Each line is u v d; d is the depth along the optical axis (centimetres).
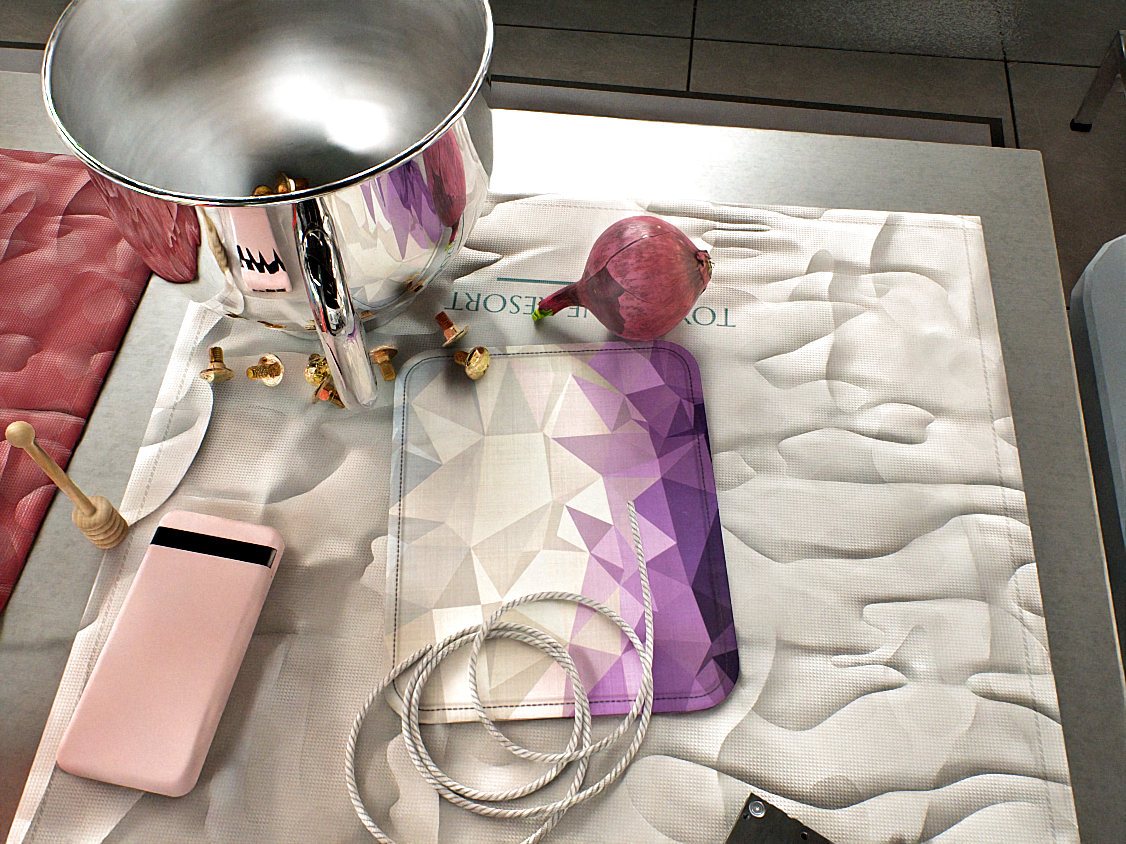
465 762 52.6
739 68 206.8
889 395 63.7
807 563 58.0
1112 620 56.4
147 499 60.3
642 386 63.9
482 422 62.6
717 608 56.4
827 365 64.9
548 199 72.1
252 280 53.3
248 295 54.4
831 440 62.1
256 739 53.2
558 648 54.7
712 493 60.0
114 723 52.0
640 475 60.7
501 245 70.1
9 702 54.5
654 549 58.2
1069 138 196.1
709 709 53.9
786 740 53.0
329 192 48.6
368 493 60.5
